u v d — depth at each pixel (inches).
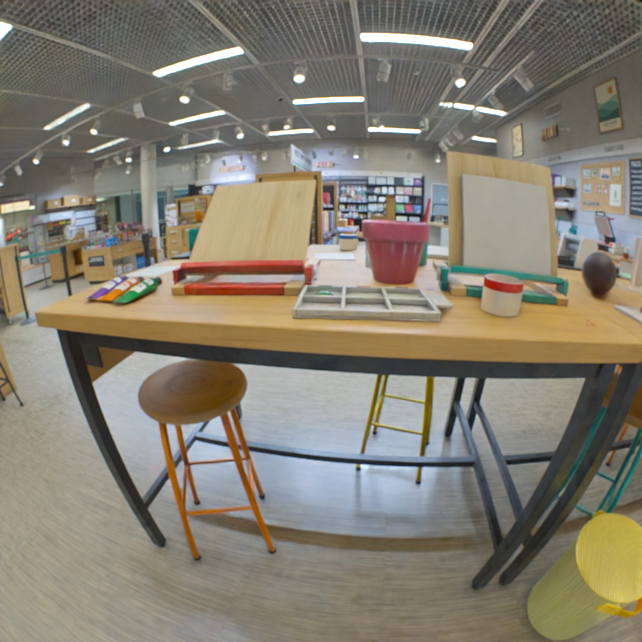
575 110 114.69
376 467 51.11
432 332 15.55
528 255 21.50
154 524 32.38
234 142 370.28
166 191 391.89
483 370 17.21
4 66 58.49
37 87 92.99
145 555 31.43
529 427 56.60
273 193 27.78
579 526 30.58
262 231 25.78
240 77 168.31
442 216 292.84
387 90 195.12
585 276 23.29
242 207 27.34
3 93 77.48
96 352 26.88
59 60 79.03
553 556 27.56
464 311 18.72
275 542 36.85
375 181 378.79
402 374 18.13
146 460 50.06
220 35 107.46
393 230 22.77
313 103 234.48
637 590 10.48
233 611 25.87
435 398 70.53
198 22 91.68
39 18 44.16
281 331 16.55
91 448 50.31
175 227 175.37
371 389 75.46
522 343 14.57
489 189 22.01
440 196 381.20
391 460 41.02
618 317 17.61
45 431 51.73
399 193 374.35
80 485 40.66
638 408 20.79
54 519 31.89
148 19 77.65
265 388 76.21
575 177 134.34
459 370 17.46
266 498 44.67
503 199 21.78
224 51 127.36
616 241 104.85
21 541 24.94
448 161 23.32
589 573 15.15
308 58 103.29
